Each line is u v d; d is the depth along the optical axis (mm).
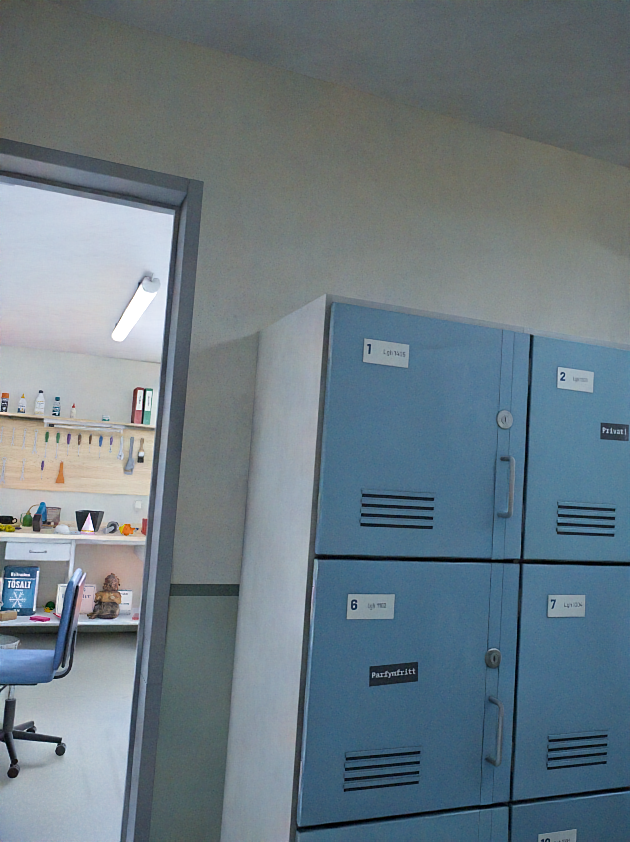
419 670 1175
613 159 1913
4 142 1366
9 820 2859
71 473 6027
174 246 1566
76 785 3205
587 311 1877
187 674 1447
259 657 1315
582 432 1324
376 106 1674
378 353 1174
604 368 1351
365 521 1149
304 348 1240
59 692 4456
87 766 3411
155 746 1414
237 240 1532
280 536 1267
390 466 1174
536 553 1272
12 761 3252
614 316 1910
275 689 1217
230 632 1484
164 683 1430
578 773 1283
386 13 1378
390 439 1176
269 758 1214
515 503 1261
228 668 1479
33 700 4278
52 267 3394
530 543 1269
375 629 1149
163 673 1430
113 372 6224
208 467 1485
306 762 1095
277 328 1400
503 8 1340
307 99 1609
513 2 1322
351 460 1148
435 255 1713
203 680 1459
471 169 1764
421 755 1169
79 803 3040
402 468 1182
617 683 1325
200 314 1494
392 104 1690
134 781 1440
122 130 1453
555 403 1304
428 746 1174
